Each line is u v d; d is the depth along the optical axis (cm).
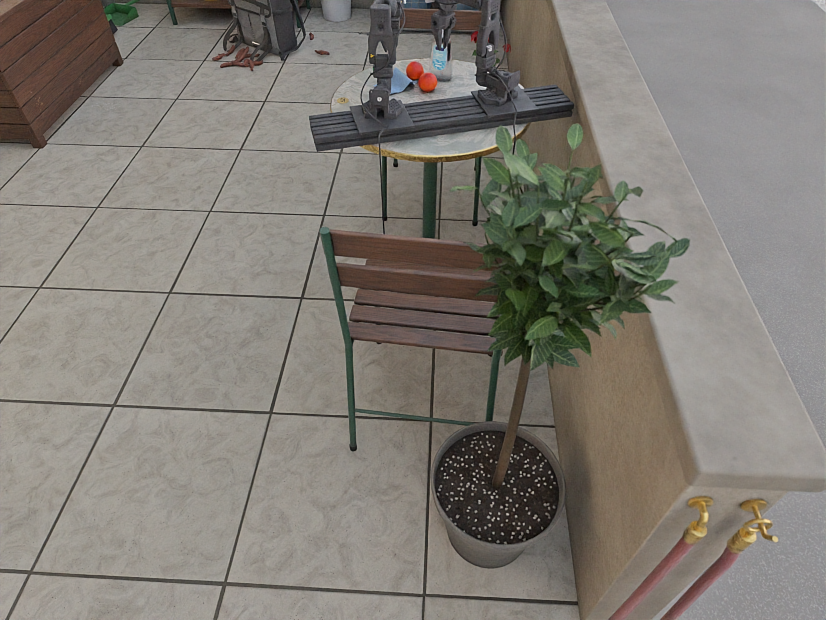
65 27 298.1
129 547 150.3
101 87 330.9
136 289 216.9
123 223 244.2
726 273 102.9
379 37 144.3
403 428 175.3
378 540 151.7
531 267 75.3
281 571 146.2
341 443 171.7
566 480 157.8
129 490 161.1
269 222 245.0
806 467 76.6
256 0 338.4
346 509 157.5
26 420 176.8
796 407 83.2
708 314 95.9
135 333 201.6
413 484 162.7
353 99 168.9
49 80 287.7
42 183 264.4
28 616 138.8
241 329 203.0
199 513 156.6
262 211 250.6
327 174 270.6
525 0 282.3
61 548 150.0
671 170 125.7
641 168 126.2
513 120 157.7
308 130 298.5
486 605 140.8
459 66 184.6
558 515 127.8
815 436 79.9
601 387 128.4
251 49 368.5
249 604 140.8
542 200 77.9
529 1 268.1
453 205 253.8
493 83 156.5
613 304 73.5
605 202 84.2
